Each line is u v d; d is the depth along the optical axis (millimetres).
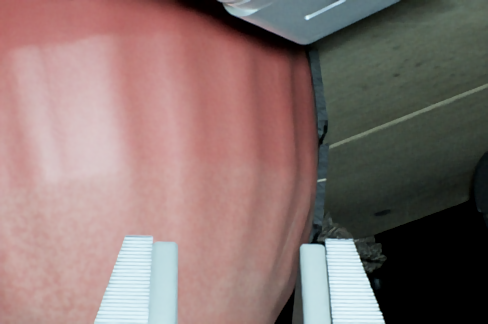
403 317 4494
